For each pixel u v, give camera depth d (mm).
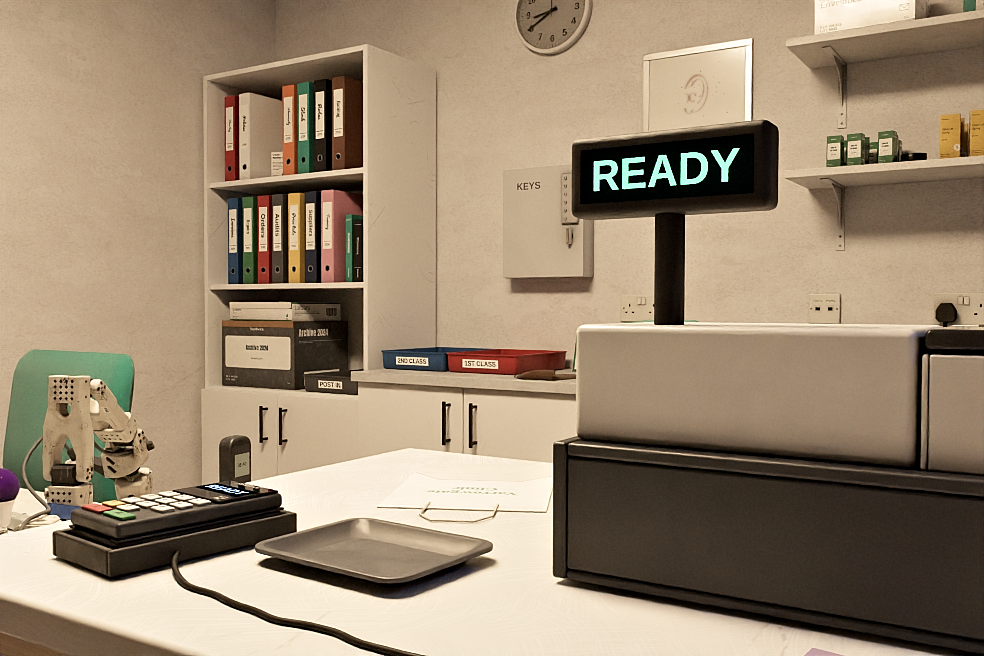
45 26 2870
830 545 561
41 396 2020
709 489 601
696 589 608
